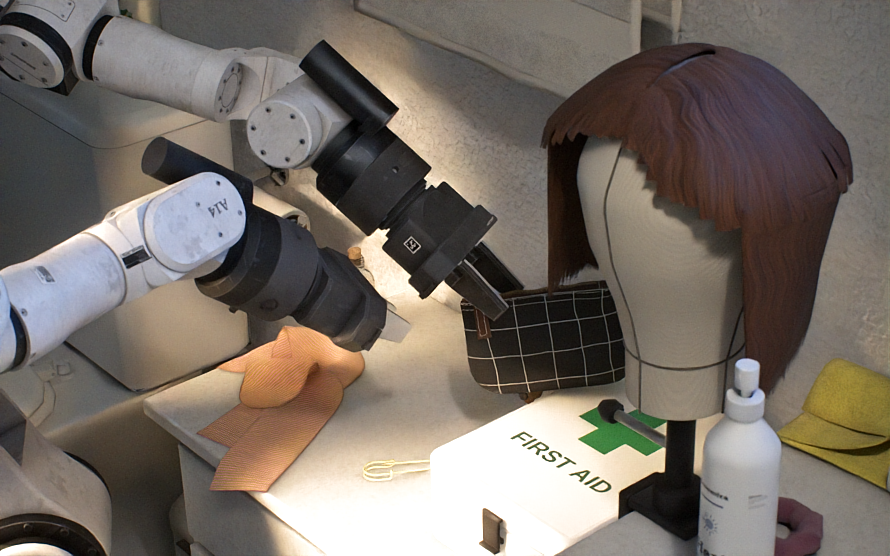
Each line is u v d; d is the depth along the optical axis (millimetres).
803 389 1650
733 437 1171
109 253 1394
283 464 1780
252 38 2208
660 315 1244
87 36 1689
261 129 1624
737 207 1147
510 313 1673
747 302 1165
